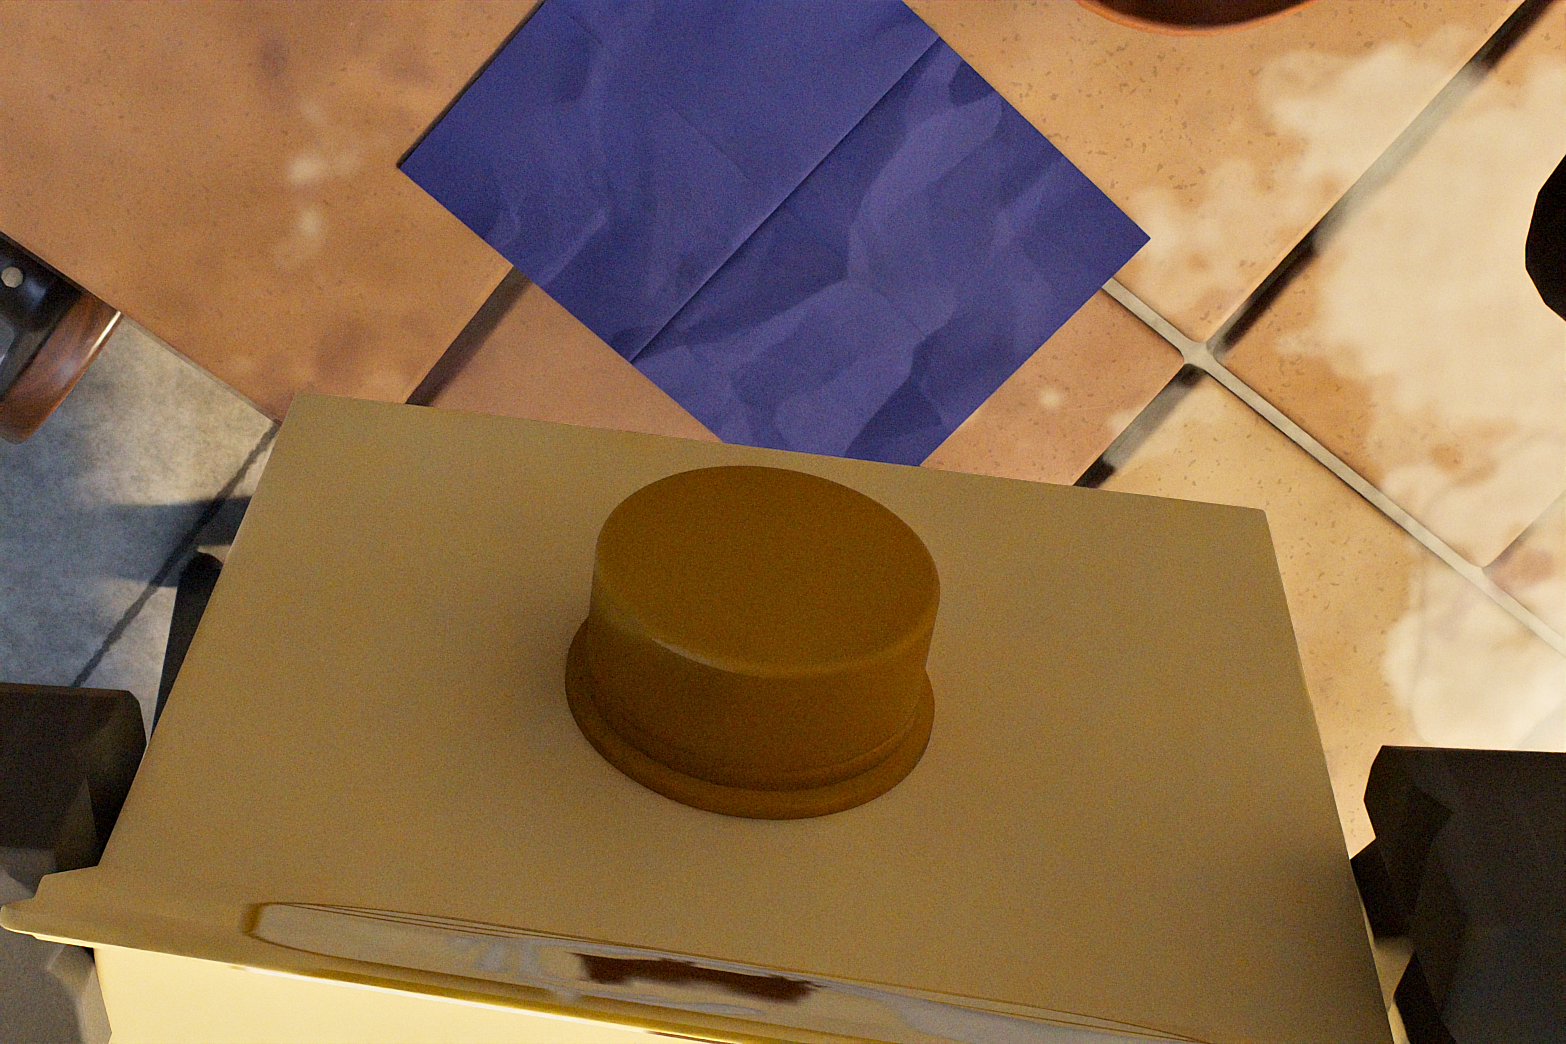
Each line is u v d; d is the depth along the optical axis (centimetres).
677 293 62.5
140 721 13.4
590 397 63.8
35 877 11.8
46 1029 12.5
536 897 12.2
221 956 10.3
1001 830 12.8
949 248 62.2
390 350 63.0
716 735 12.7
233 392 129.4
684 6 59.2
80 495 131.7
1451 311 63.6
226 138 60.4
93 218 61.1
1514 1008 10.9
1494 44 61.0
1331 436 65.0
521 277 62.7
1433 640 67.9
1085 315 63.3
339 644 14.0
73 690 13.1
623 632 12.8
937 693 13.8
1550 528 66.6
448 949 10.9
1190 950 12.1
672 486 13.8
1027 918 12.2
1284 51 60.4
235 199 61.1
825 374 63.6
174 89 59.8
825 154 61.0
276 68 59.5
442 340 62.9
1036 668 14.1
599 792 13.0
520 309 62.6
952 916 12.2
